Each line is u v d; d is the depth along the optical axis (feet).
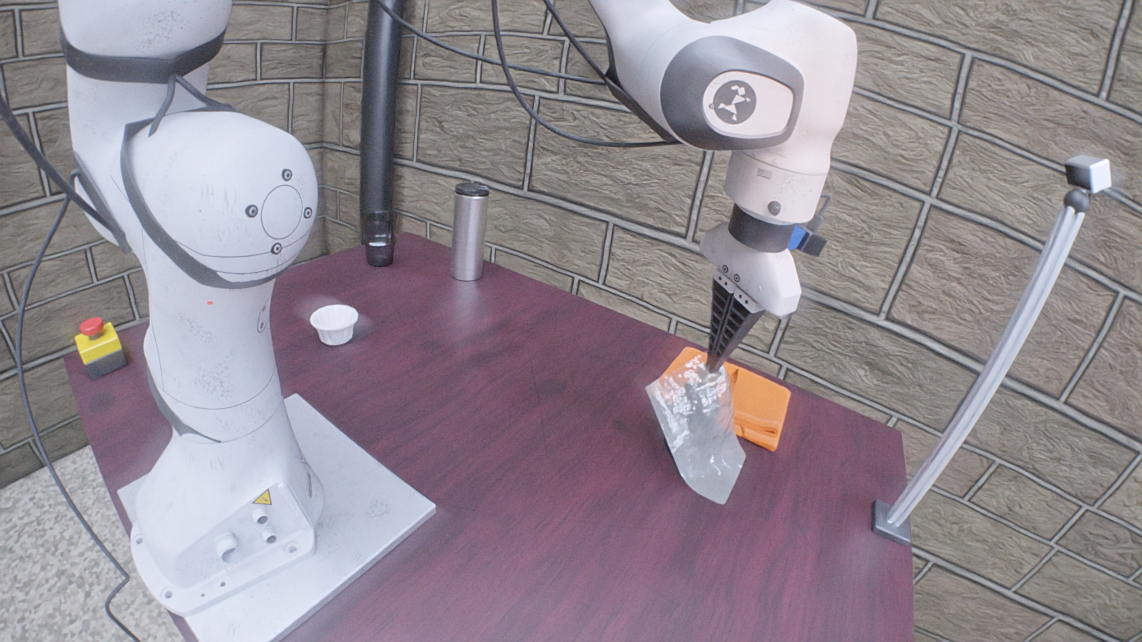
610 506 1.719
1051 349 1.999
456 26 3.736
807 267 2.888
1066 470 2.066
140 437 1.522
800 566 1.511
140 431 1.549
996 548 2.507
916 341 2.577
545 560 1.472
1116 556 1.866
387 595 1.256
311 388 2.039
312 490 1.390
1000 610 2.558
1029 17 1.490
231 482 1.073
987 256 2.130
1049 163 1.717
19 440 3.155
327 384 2.086
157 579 0.999
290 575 1.186
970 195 2.086
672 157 3.165
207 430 0.996
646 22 1.111
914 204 2.323
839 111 0.975
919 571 2.968
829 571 1.488
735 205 1.320
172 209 0.628
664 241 3.444
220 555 1.015
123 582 0.938
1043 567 2.271
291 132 5.057
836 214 2.650
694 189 3.163
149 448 1.490
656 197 3.351
